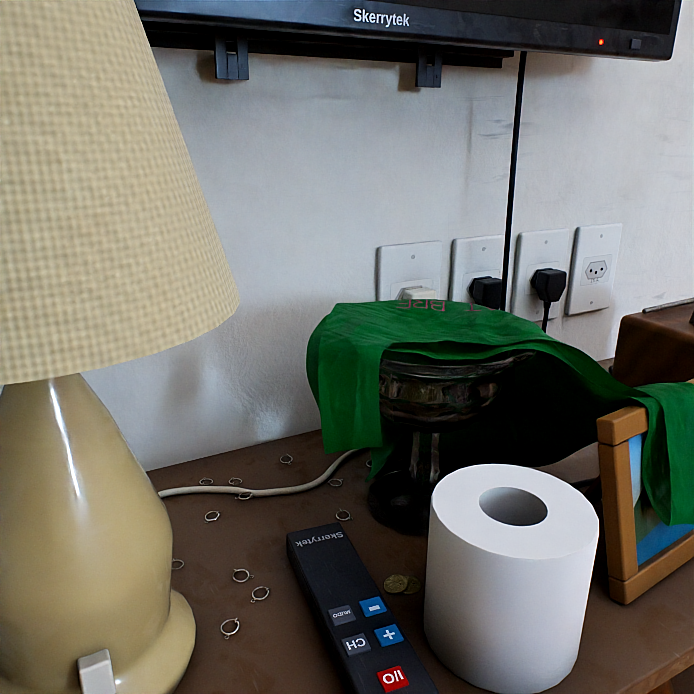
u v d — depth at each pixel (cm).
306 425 68.4
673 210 87.9
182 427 61.2
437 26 50.8
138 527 33.6
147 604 34.5
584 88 73.0
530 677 36.4
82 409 32.0
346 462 62.1
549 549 34.3
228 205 56.6
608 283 84.6
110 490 32.5
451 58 62.8
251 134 55.6
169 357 58.3
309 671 38.4
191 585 45.4
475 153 68.2
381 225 65.2
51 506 30.7
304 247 61.6
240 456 63.0
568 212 77.9
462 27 51.9
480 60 64.5
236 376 62.4
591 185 78.5
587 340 87.5
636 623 42.4
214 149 54.5
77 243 22.9
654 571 45.2
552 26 56.3
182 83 51.5
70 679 33.0
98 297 23.4
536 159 72.7
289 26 45.2
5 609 30.6
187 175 28.4
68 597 30.9
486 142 68.5
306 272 62.6
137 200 24.8
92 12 23.7
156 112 26.6
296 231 60.7
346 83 58.5
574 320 84.9
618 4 59.2
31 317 22.1
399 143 63.2
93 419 32.4
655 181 84.2
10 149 21.6
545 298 76.4
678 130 83.3
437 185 67.1
